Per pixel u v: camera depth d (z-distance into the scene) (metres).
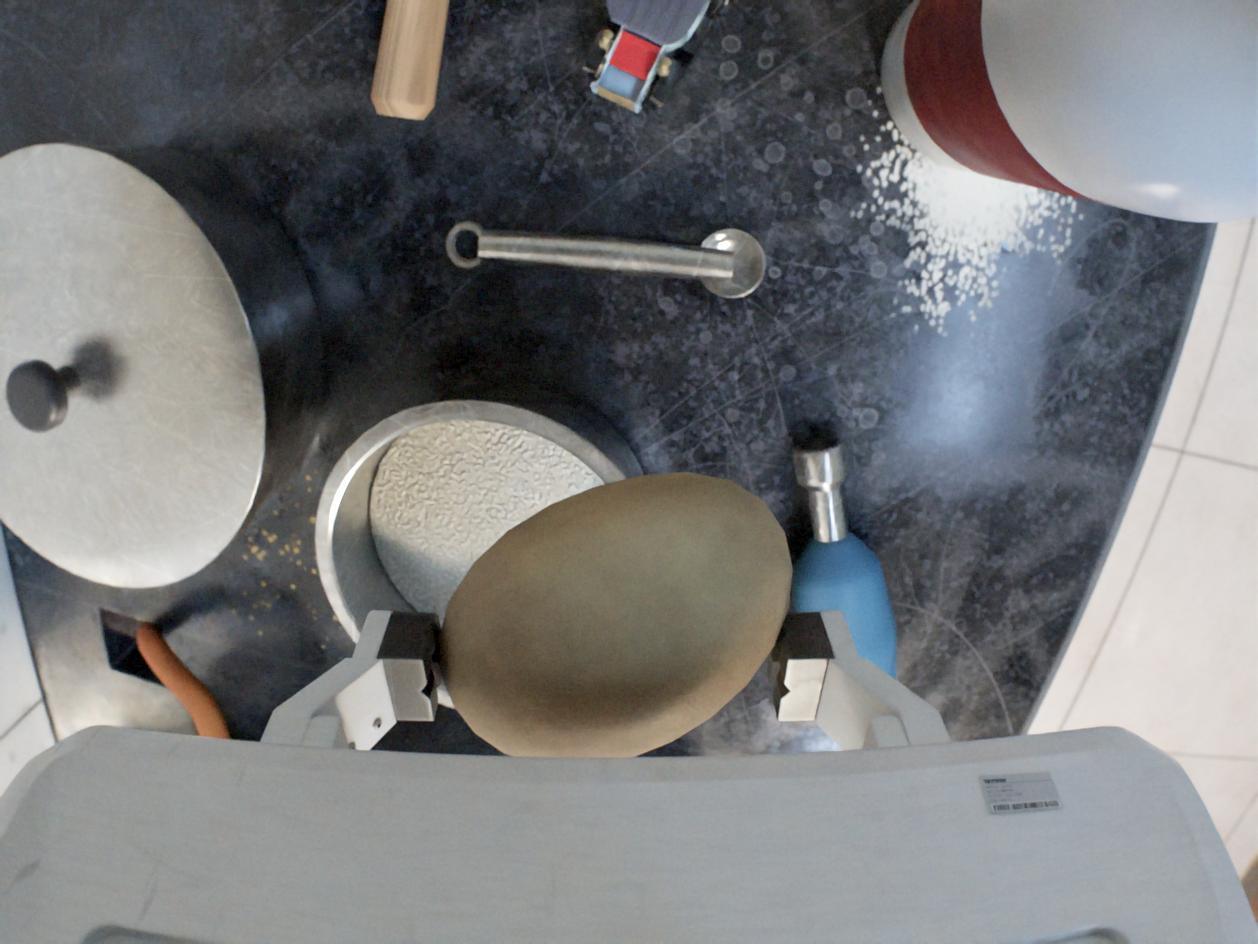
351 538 0.333
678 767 0.120
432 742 0.429
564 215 0.317
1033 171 0.176
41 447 0.316
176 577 0.330
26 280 0.287
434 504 0.340
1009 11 0.138
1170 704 1.297
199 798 0.111
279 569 0.400
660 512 0.149
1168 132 0.114
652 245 0.301
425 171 0.317
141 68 0.313
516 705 0.145
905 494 0.341
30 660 0.458
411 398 0.355
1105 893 0.093
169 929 0.091
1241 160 0.107
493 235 0.313
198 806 0.109
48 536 0.334
